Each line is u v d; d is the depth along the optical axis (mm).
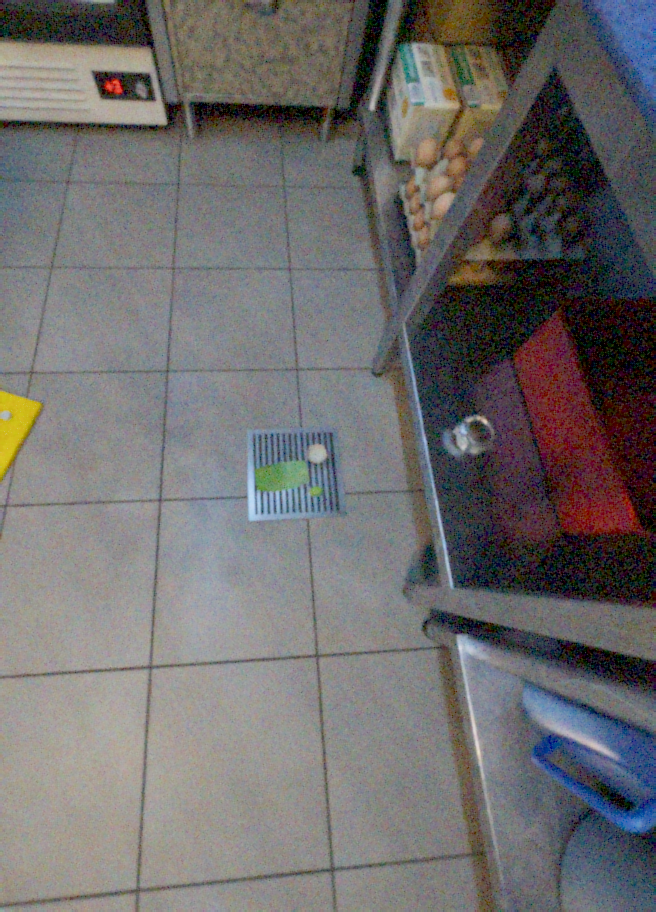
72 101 961
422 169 701
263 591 678
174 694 618
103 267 895
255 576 685
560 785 474
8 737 586
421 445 585
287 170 1037
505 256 655
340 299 903
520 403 606
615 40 198
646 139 227
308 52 872
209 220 960
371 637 663
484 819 470
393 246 754
